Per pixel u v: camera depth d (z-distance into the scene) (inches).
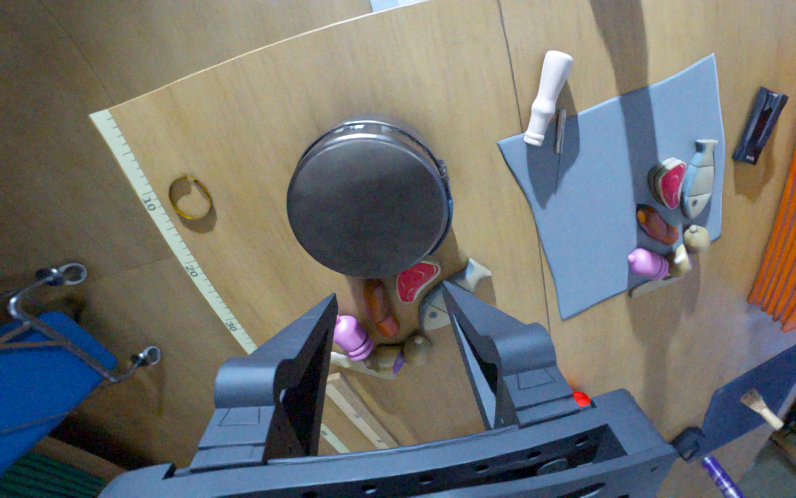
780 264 21.03
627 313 21.09
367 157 9.79
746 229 20.52
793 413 89.68
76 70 27.80
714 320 24.33
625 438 2.99
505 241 16.73
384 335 16.38
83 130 30.04
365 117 11.78
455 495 2.18
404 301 16.03
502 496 2.24
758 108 15.99
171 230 13.23
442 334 18.56
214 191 13.01
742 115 16.54
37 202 31.93
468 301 5.70
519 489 2.29
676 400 29.28
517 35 12.88
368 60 12.27
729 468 48.73
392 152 9.87
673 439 34.46
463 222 15.85
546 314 19.47
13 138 29.10
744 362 29.79
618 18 13.25
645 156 16.27
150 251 37.19
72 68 27.66
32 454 40.24
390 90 12.88
